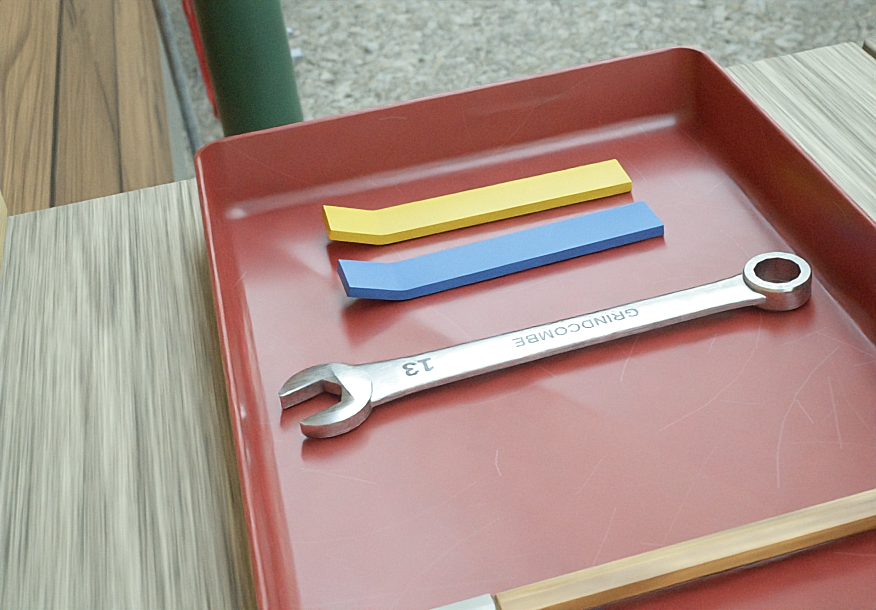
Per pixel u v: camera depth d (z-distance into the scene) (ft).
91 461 1.294
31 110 2.546
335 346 1.386
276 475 1.228
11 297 1.558
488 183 1.627
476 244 1.486
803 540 1.058
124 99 4.639
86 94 3.521
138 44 6.004
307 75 8.733
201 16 3.836
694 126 1.675
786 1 8.806
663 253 1.457
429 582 1.099
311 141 1.605
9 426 1.355
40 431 1.342
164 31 6.920
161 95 6.885
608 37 8.670
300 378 1.313
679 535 1.110
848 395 1.229
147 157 5.071
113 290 1.544
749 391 1.250
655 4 9.016
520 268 1.454
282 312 1.449
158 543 1.189
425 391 1.307
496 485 1.185
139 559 1.175
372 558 1.129
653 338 1.334
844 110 1.692
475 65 8.557
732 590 1.054
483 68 8.506
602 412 1.250
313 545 1.150
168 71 8.183
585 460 1.198
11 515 1.243
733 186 1.554
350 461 1.235
